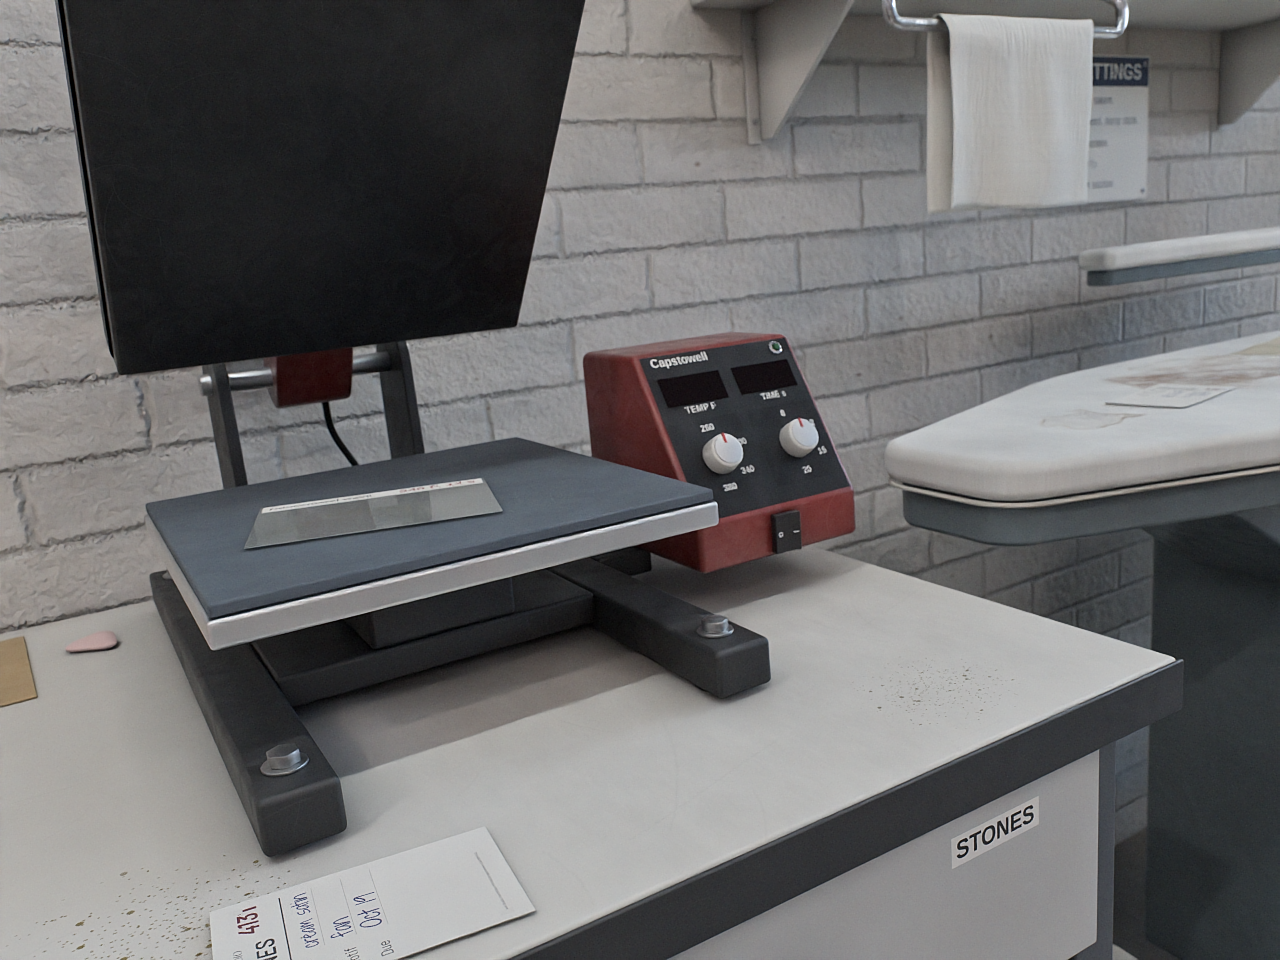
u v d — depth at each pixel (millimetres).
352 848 491
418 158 694
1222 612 1221
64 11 544
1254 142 1702
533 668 687
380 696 664
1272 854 1223
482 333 1060
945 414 1424
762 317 1240
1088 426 910
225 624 500
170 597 802
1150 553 1720
